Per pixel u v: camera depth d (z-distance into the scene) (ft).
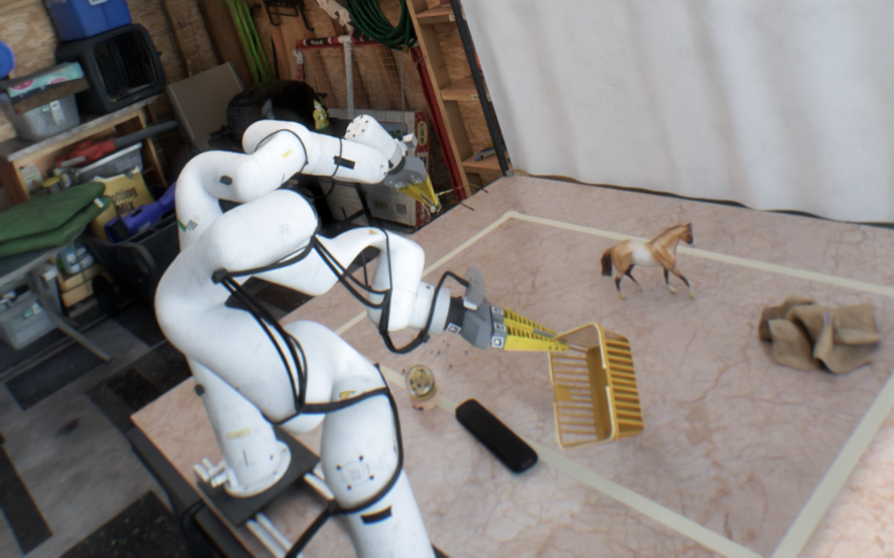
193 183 4.702
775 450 3.943
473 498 4.229
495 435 4.553
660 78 6.620
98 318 15.268
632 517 3.812
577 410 4.645
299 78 18.178
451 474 4.448
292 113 13.610
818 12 5.418
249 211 3.427
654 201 6.896
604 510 3.900
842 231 5.605
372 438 3.259
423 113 15.076
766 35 5.784
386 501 3.279
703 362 4.721
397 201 15.226
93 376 13.036
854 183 5.603
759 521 3.588
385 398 3.548
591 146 7.508
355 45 15.810
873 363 4.308
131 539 8.954
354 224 14.945
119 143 16.906
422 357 5.650
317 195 15.637
